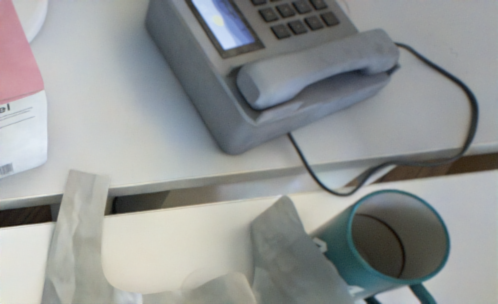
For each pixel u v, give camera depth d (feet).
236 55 1.509
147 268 1.542
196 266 1.541
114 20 1.786
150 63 1.736
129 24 1.780
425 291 1.229
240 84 1.428
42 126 1.406
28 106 1.287
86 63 1.741
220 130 1.578
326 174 2.770
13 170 1.603
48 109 1.696
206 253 1.551
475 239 1.547
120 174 1.627
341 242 1.255
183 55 1.596
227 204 1.593
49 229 1.582
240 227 1.572
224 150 1.612
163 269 1.541
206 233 1.569
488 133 1.641
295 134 1.653
